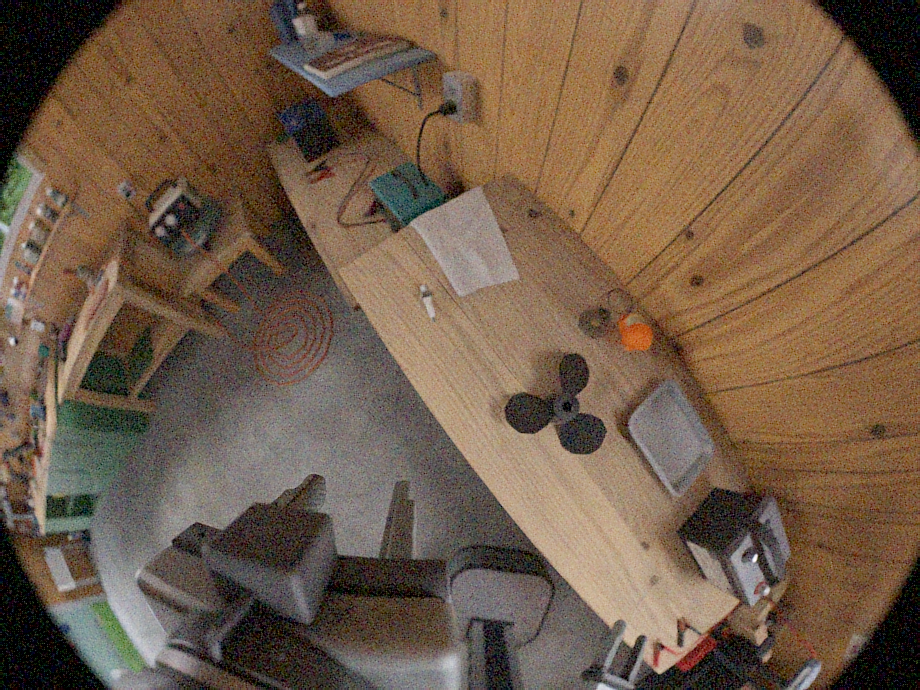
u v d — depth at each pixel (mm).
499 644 693
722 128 173
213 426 1281
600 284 512
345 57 403
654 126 247
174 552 50
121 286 651
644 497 419
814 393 214
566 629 1011
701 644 532
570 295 507
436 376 476
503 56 328
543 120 391
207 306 1464
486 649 660
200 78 518
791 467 284
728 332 339
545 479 434
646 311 499
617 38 179
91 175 364
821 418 207
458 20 305
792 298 208
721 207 243
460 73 421
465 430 455
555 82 307
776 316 243
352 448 1265
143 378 1127
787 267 198
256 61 650
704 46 111
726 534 289
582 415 418
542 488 430
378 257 531
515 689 460
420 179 738
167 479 1182
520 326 494
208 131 787
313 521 73
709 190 244
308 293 1444
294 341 1393
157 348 1149
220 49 463
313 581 55
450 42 370
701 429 422
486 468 440
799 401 245
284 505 125
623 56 197
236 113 824
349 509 1194
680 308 413
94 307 556
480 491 1216
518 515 420
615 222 430
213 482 1200
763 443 344
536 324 495
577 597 1063
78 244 496
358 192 940
